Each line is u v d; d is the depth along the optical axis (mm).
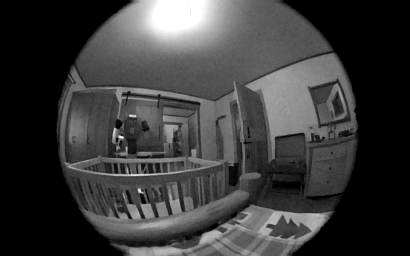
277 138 1609
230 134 2701
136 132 1073
